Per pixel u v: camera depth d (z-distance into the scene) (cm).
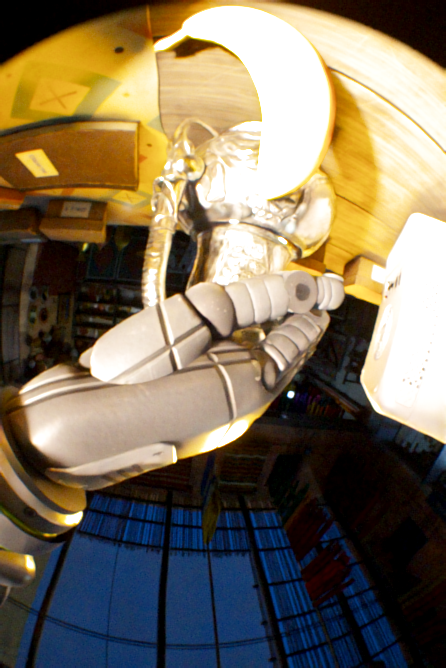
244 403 6.1
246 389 6.0
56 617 113.1
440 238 12.0
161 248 12.8
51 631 90.1
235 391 5.9
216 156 10.6
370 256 34.1
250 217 13.4
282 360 6.6
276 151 7.1
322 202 12.4
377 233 24.3
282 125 5.4
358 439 373.0
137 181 22.6
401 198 13.6
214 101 8.1
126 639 113.4
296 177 8.4
